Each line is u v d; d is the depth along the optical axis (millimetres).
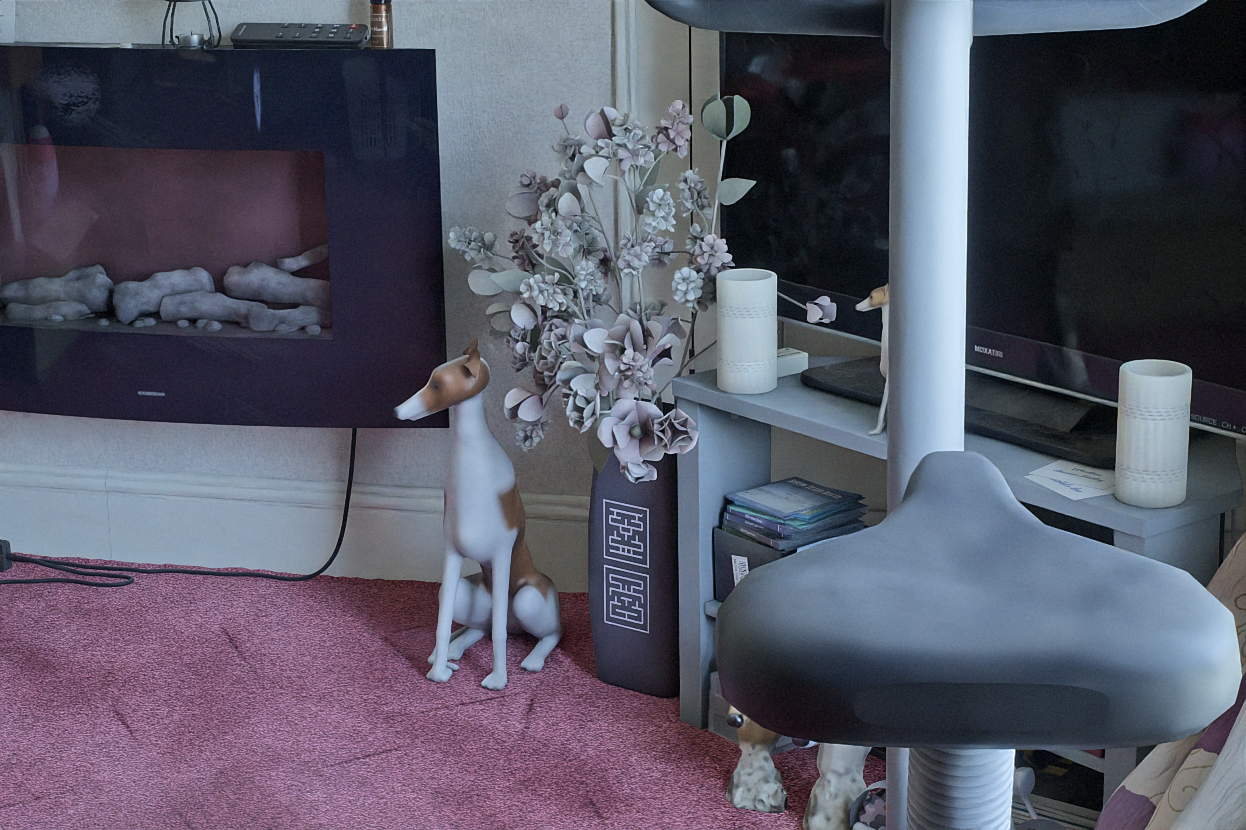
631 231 3775
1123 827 2656
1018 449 2993
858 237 3270
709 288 3316
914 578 1453
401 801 3227
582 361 3864
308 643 3775
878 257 3248
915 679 1373
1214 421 2867
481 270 3628
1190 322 2869
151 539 4109
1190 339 2873
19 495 4147
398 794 3248
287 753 3381
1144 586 1427
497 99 3783
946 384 1978
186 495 4071
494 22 3752
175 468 4085
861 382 3236
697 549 3364
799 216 3351
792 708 1388
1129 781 2653
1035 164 3008
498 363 3899
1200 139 2810
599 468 3393
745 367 3239
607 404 3436
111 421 4090
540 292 3408
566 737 3417
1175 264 2870
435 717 3492
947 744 1393
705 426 3321
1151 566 1463
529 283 3405
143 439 4085
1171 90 2828
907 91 1945
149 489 4082
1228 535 3683
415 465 3980
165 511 4089
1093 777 3052
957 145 1952
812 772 3292
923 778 1534
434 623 3848
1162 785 2641
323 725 3471
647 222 3277
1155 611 1395
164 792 3267
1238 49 2747
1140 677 1365
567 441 3906
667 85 3703
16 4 3931
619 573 3528
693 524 3360
